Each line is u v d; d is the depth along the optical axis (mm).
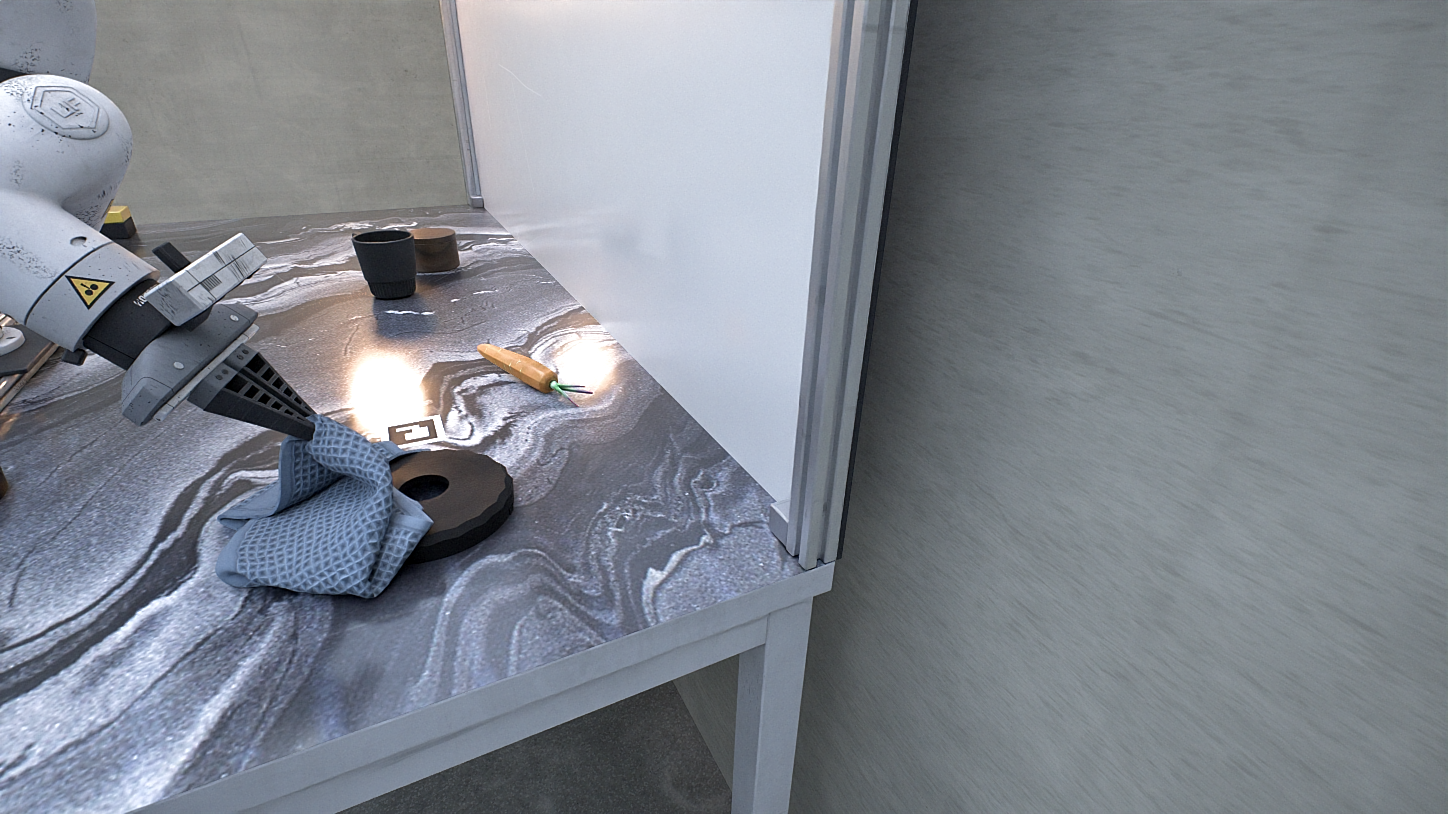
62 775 366
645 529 570
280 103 2454
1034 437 460
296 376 818
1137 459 397
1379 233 282
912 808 680
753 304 579
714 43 554
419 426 716
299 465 533
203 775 368
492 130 1454
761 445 617
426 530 513
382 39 2511
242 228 1478
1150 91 352
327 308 1036
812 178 470
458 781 1188
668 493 618
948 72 467
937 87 478
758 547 553
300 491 539
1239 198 325
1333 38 284
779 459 591
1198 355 356
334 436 520
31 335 843
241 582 488
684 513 591
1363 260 289
